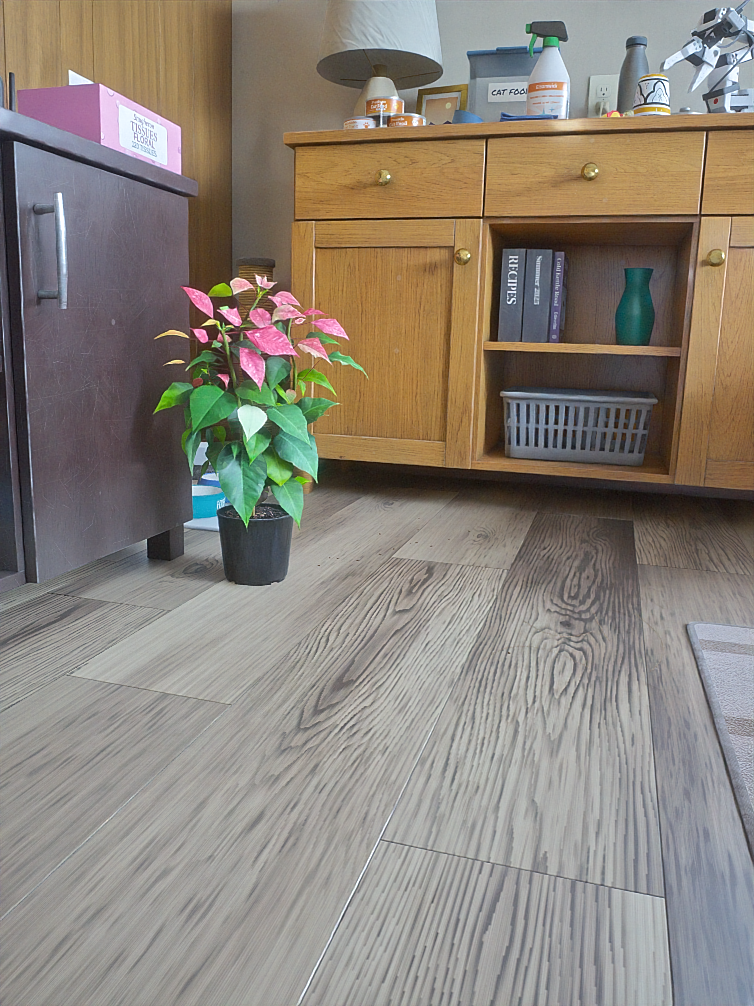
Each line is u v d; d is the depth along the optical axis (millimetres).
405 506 1751
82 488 1017
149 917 495
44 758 677
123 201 1046
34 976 444
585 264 1931
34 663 872
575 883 538
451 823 603
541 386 2017
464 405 1686
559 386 2003
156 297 1143
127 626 991
